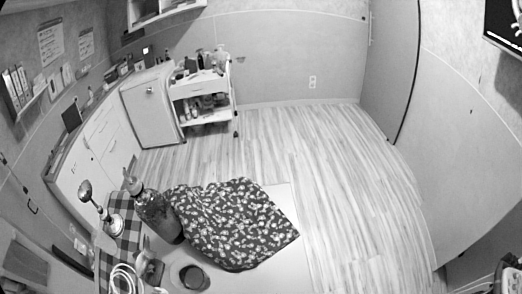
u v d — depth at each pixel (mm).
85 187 287
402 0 806
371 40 1679
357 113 2270
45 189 392
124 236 360
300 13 1617
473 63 315
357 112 2288
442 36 574
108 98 1224
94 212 868
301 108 2363
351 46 1899
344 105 2415
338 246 1103
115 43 1378
